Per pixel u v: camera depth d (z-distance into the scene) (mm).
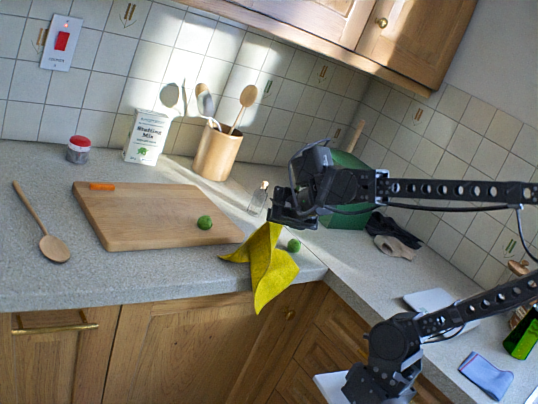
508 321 1252
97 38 1052
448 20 1392
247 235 1119
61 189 941
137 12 1082
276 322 1197
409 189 745
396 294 1146
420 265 1395
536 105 1310
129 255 840
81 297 695
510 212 1370
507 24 1372
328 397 762
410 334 704
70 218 859
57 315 726
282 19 1009
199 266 909
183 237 942
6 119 997
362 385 745
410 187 743
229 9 935
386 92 1739
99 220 861
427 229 1597
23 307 625
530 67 1320
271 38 1395
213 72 1335
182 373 1060
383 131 1748
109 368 883
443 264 1487
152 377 994
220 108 1425
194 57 1267
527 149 1329
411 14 1267
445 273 1419
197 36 1234
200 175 1335
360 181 753
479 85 1462
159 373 1002
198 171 1335
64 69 1028
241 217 1198
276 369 1317
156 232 915
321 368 1200
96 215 873
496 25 1403
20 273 651
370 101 1795
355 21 1149
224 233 1032
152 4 1095
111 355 867
